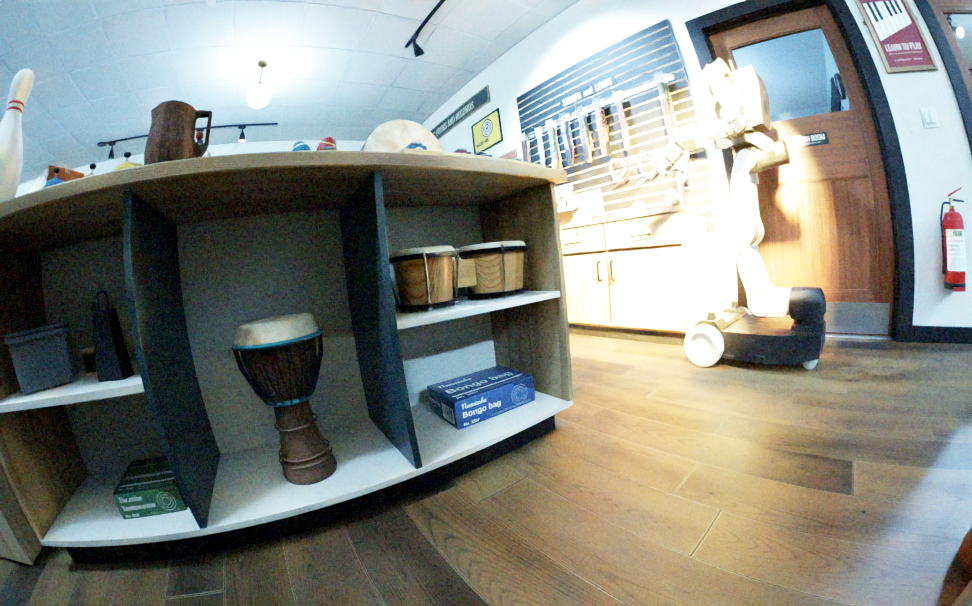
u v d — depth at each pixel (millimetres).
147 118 2293
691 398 1112
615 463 825
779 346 1098
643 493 673
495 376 1126
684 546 473
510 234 1177
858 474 414
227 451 766
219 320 779
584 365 1716
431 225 1187
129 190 374
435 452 817
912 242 798
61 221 320
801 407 804
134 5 884
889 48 580
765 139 1110
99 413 508
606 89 2286
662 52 1816
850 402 697
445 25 2532
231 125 3318
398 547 585
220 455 745
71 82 1010
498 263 977
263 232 855
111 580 227
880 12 511
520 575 494
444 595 454
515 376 1102
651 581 415
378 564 530
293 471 653
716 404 1015
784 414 806
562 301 1023
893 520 234
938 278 676
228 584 386
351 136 4792
